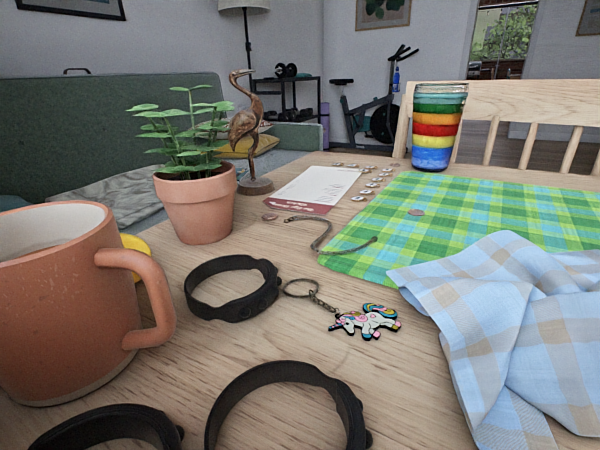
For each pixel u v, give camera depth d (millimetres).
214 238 339
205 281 277
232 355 203
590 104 543
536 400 160
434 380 181
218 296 258
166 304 170
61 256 147
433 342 206
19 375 157
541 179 492
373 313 230
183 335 220
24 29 1419
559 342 168
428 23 3239
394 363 193
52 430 144
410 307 238
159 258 316
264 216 395
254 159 1911
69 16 1557
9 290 138
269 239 344
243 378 171
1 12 1342
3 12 1347
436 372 186
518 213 373
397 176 519
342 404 156
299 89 3552
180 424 163
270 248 326
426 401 170
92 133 1540
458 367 165
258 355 202
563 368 162
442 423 159
